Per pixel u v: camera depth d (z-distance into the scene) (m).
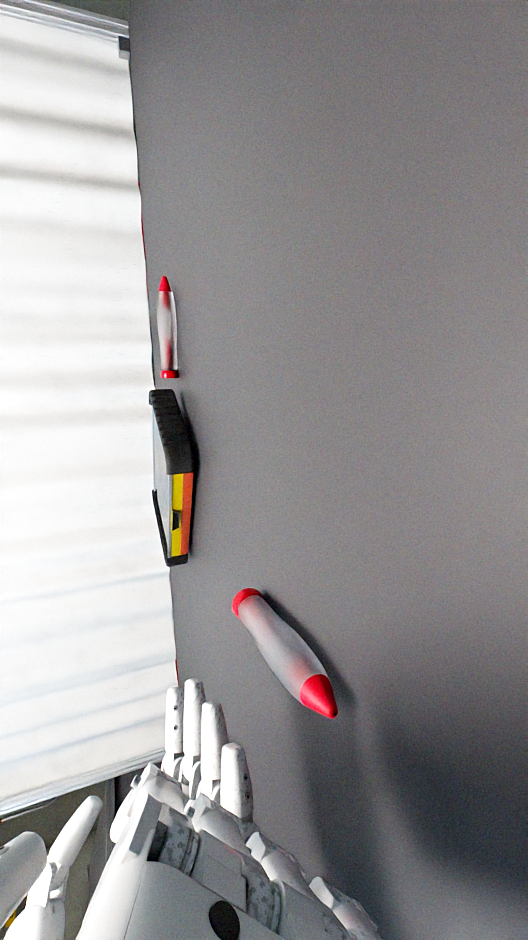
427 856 0.140
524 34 0.082
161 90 0.436
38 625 0.843
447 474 0.114
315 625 0.207
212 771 0.178
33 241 0.680
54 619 0.852
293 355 0.198
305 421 0.193
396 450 0.133
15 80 0.621
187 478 0.458
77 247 0.704
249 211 0.233
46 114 0.653
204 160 0.309
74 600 0.869
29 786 0.926
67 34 0.636
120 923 0.061
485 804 0.113
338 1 0.137
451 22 0.098
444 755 0.126
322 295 0.167
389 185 0.123
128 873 0.070
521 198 0.086
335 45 0.141
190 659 0.712
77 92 0.650
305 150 0.168
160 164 0.488
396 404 0.131
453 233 0.103
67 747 0.956
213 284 0.321
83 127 0.664
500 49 0.087
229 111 0.247
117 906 0.064
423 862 0.142
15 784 0.918
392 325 0.129
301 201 0.175
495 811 0.110
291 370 0.202
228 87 0.244
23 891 0.088
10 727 0.883
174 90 0.379
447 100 0.101
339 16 0.138
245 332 0.261
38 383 0.741
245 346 0.264
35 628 0.844
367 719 0.168
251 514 0.289
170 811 0.093
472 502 0.106
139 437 0.831
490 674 0.107
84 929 0.064
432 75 0.104
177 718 0.212
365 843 0.181
